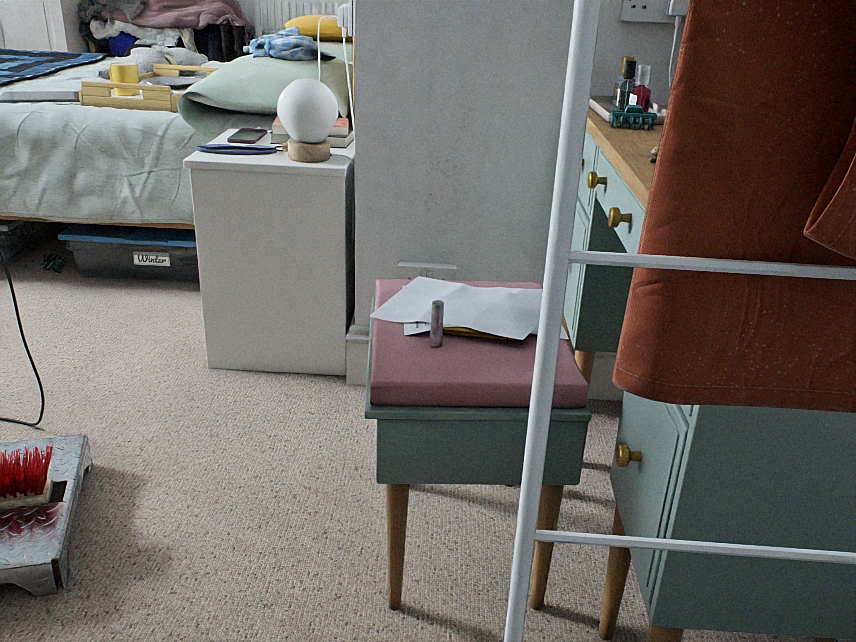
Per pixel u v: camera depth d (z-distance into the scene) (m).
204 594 1.344
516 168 1.789
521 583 0.634
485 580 1.403
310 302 1.987
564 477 1.195
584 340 1.590
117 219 2.419
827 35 0.466
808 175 0.501
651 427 0.958
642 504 0.981
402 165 1.797
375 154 1.789
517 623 0.653
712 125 0.487
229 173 1.854
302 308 1.995
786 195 0.506
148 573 1.384
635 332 0.561
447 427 1.147
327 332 2.021
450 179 1.806
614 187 1.262
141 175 2.367
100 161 2.360
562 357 1.212
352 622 1.301
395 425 1.142
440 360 1.186
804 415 0.798
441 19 1.661
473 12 1.652
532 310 1.354
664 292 0.538
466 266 1.896
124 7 4.914
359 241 1.880
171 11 4.944
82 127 2.337
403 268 1.866
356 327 1.967
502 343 1.249
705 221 0.511
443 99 1.731
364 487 1.637
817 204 0.476
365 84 1.725
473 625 1.306
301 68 2.391
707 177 0.500
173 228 2.618
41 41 4.912
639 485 1.000
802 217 0.513
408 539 1.495
